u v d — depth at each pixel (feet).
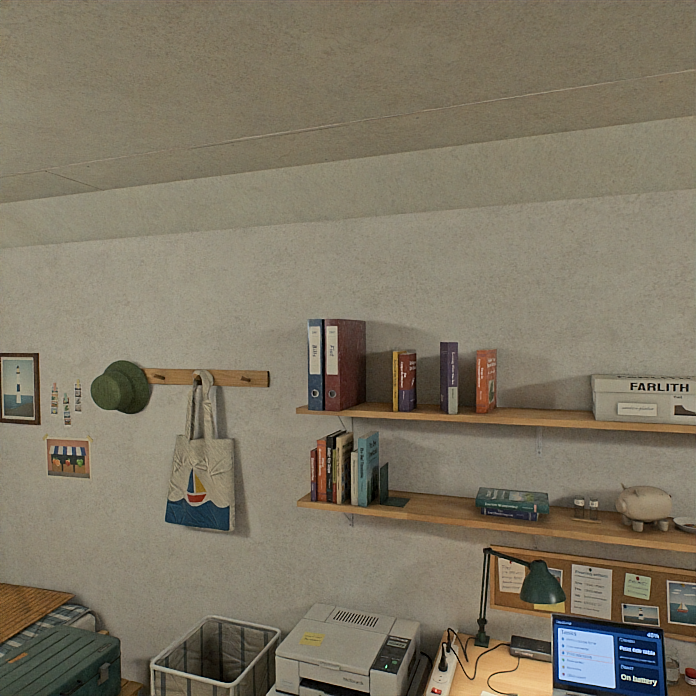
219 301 7.512
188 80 4.193
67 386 8.536
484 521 5.564
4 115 4.833
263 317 7.279
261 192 6.765
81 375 8.428
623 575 5.808
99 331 8.275
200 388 7.666
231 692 6.040
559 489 6.043
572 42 3.679
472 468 6.371
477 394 5.729
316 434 7.060
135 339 8.040
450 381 5.655
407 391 5.865
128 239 8.028
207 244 7.551
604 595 5.875
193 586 7.814
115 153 5.851
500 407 6.185
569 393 5.976
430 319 6.490
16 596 8.393
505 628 6.296
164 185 7.017
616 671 5.169
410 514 5.821
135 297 8.016
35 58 3.849
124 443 8.174
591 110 4.799
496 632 6.333
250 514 7.444
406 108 4.734
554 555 6.030
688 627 5.610
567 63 3.964
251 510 7.437
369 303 6.751
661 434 5.676
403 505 6.082
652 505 5.198
